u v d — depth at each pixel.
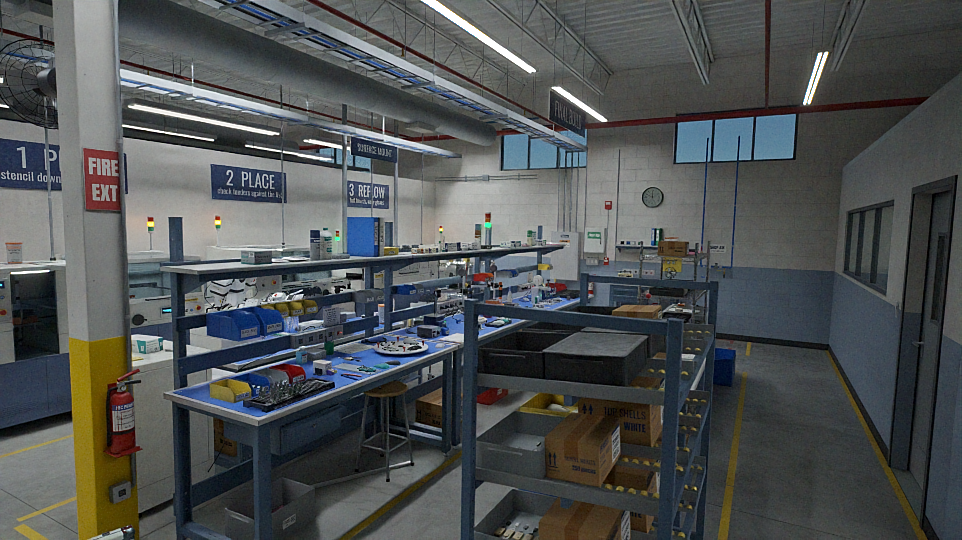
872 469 3.996
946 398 2.956
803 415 5.141
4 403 4.198
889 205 4.783
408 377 5.693
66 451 4.049
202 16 4.528
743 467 3.989
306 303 3.564
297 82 5.530
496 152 10.430
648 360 2.049
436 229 11.238
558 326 2.654
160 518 3.165
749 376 6.479
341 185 8.704
